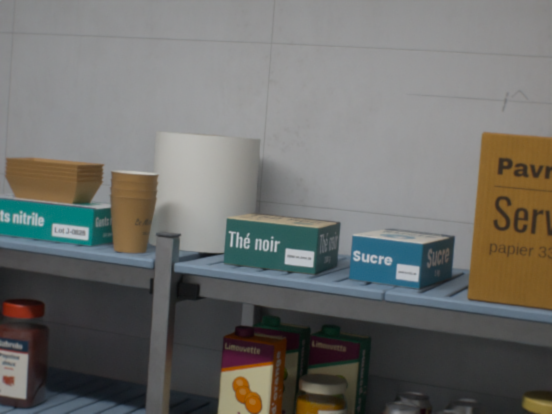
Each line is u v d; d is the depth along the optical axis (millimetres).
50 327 2280
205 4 2105
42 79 2261
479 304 1519
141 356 2196
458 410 1722
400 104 1960
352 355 1832
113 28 2188
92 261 1820
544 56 1855
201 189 1865
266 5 2055
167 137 1887
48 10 2247
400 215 1970
